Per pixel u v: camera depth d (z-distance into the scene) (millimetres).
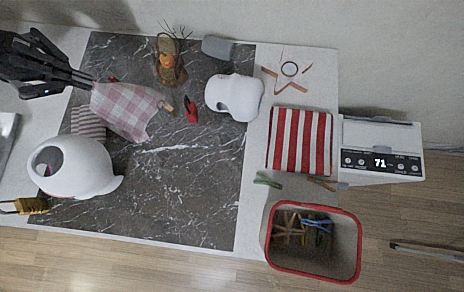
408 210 1174
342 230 398
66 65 339
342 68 647
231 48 505
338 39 537
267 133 500
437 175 1213
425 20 461
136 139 487
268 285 1108
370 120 763
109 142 506
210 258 1147
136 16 545
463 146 1057
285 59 522
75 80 348
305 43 565
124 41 572
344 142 730
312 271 352
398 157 720
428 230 1148
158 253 1161
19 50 296
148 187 478
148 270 1142
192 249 445
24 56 302
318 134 469
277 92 510
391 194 1196
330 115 476
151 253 1162
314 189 467
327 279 329
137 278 1135
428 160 1235
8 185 490
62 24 612
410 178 709
